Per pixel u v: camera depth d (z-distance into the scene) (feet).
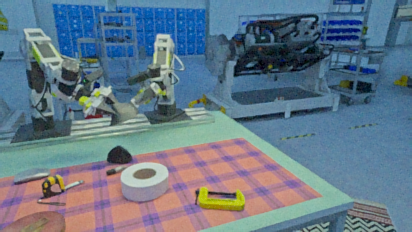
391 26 48.754
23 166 3.666
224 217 2.716
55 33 31.679
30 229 2.450
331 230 3.167
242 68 13.515
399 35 50.631
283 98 13.310
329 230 3.195
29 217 2.622
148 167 3.269
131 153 4.011
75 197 3.021
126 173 3.140
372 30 48.169
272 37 12.747
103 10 31.251
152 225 2.609
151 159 3.832
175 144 4.304
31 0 28.925
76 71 3.256
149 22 33.305
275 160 3.833
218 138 4.532
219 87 13.638
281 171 3.550
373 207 7.230
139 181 2.982
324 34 23.864
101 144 4.301
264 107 13.029
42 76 4.118
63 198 3.006
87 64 10.986
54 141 4.273
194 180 3.331
